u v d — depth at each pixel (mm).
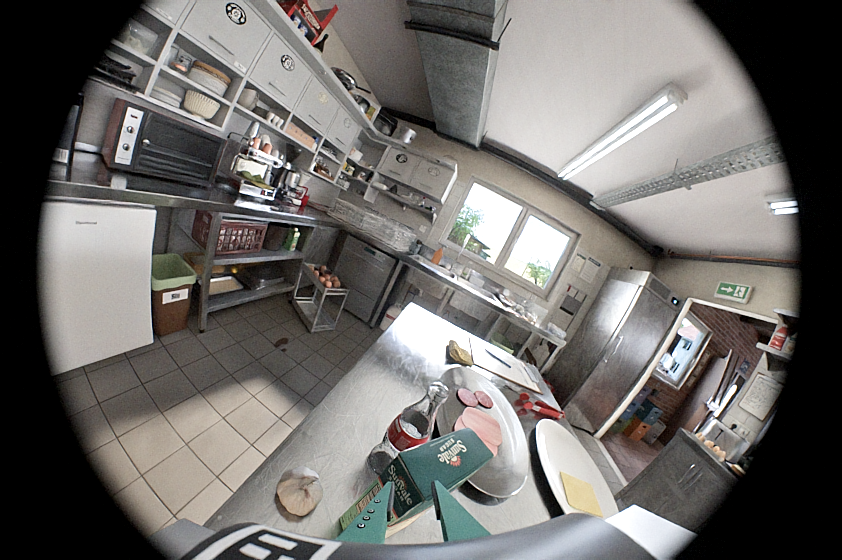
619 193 1530
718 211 893
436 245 2676
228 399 800
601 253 2291
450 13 712
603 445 1724
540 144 1805
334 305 2313
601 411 1824
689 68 423
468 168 2495
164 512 270
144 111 451
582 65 806
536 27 738
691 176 807
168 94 561
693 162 800
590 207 2119
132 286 554
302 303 1964
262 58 830
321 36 1232
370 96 2257
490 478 271
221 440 615
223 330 1152
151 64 405
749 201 616
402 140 2237
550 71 975
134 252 531
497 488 251
